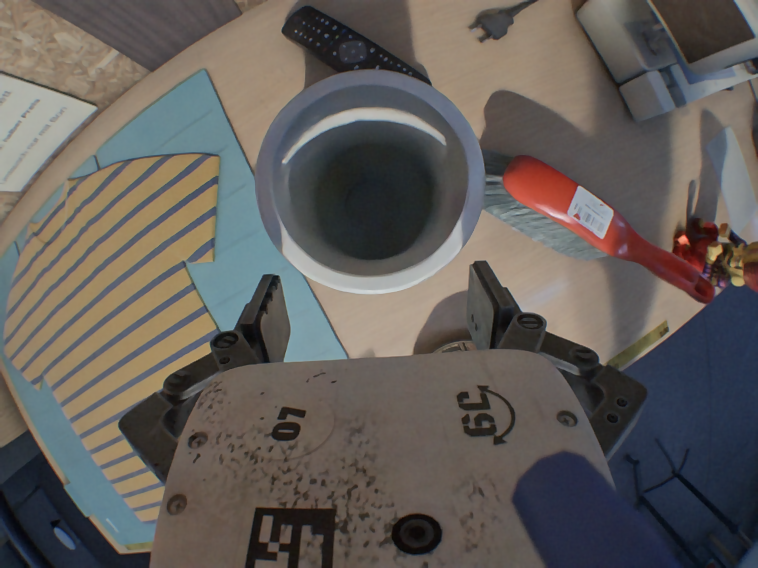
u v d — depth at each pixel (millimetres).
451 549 51
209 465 70
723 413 1448
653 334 444
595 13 331
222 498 62
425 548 51
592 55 387
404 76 163
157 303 421
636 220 421
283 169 189
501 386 87
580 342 443
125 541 493
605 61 376
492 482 63
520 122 404
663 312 440
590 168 411
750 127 393
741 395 1438
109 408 443
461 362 98
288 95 397
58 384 439
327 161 331
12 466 808
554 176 332
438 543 52
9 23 136
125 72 353
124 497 470
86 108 354
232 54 387
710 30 182
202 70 384
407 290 431
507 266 428
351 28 385
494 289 139
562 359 113
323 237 328
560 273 430
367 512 58
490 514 56
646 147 406
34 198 405
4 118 236
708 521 1607
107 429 449
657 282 433
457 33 386
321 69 393
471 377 91
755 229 422
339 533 55
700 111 394
